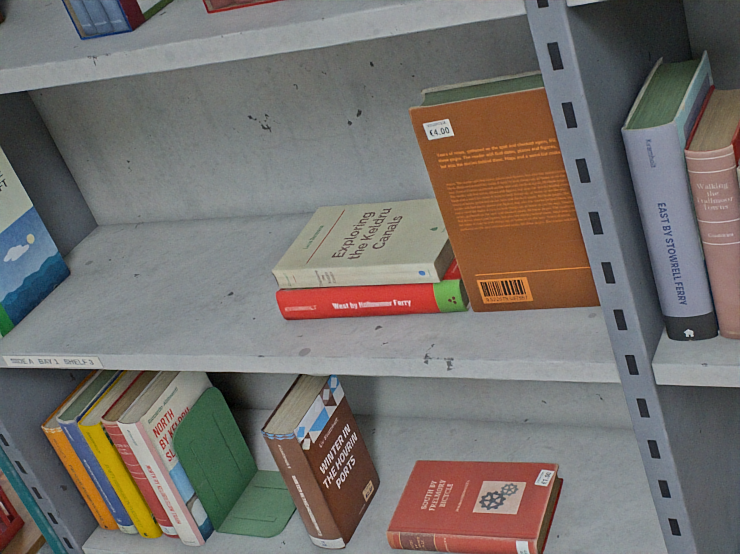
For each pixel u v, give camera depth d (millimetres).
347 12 896
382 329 1159
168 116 1464
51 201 1578
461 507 1380
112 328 1359
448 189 1050
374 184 1384
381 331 1156
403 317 1166
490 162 1016
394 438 1584
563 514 1357
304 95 1348
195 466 1500
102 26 1077
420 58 1248
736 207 890
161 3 1102
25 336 1418
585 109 850
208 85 1403
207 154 1475
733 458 1226
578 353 1018
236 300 1317
